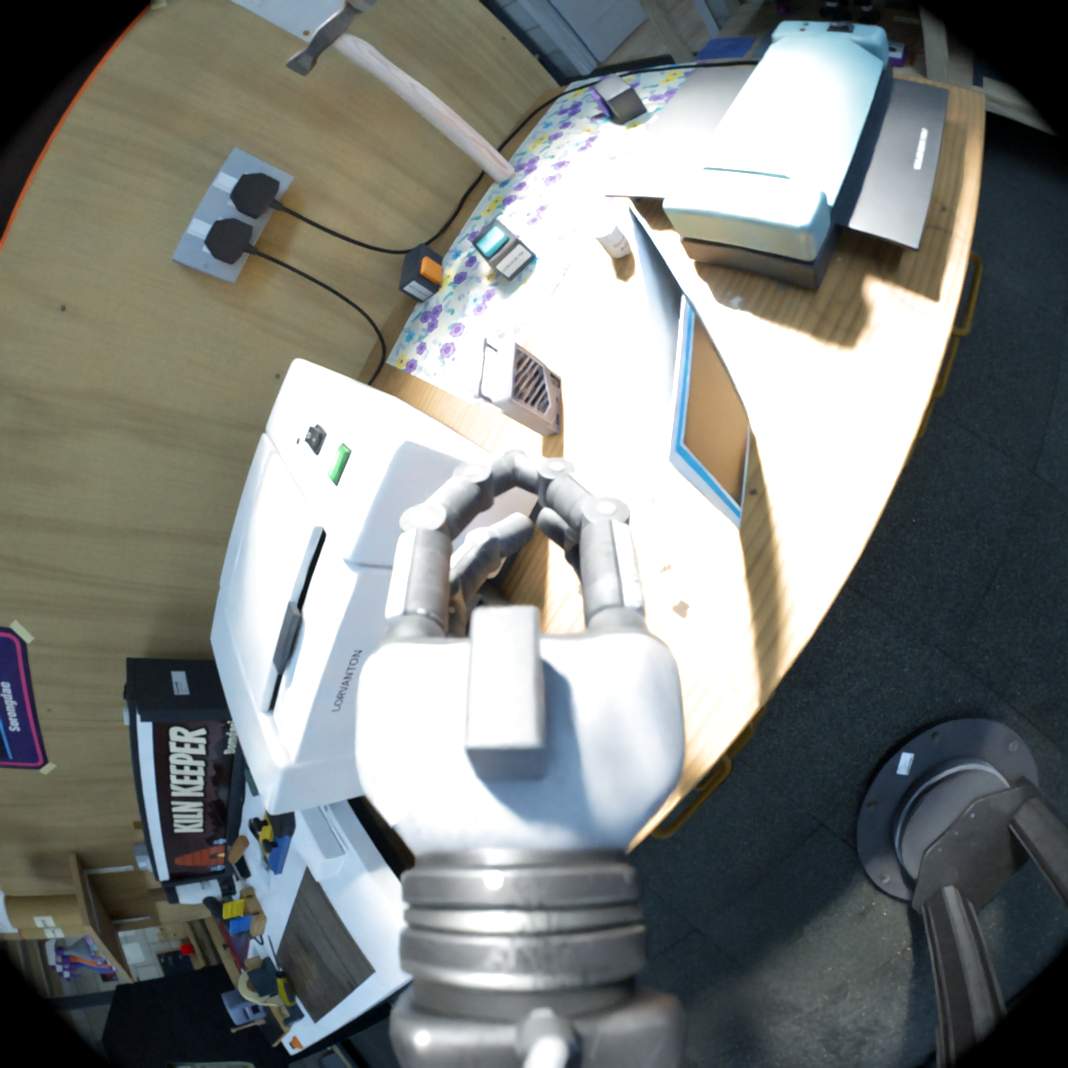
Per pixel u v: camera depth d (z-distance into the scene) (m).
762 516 0.244
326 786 0.333
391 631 0.118
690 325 0.149
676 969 0.882
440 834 0.080
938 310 0.173
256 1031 1.029
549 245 0.380
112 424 0.363
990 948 0.362
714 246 0.247
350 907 0.380
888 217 0.167
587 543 0.146
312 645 0.277
